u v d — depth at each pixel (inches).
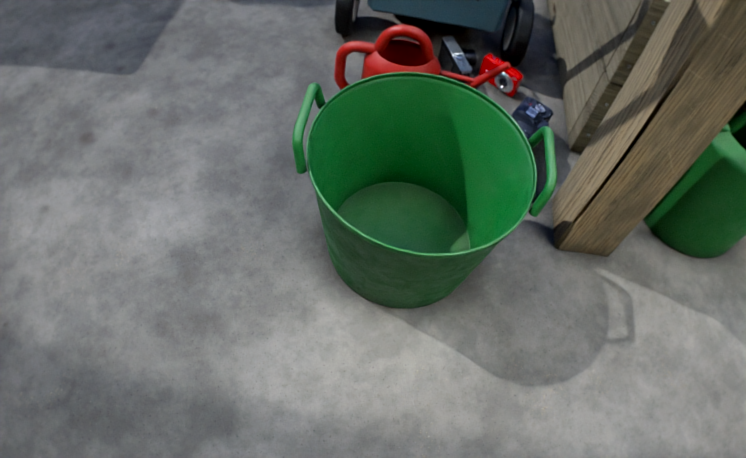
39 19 44.40
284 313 30.70
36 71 40.20
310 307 31.06
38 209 32.76
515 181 28.16
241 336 29.67
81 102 38.44
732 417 28.86
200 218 33.67
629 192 28.36
